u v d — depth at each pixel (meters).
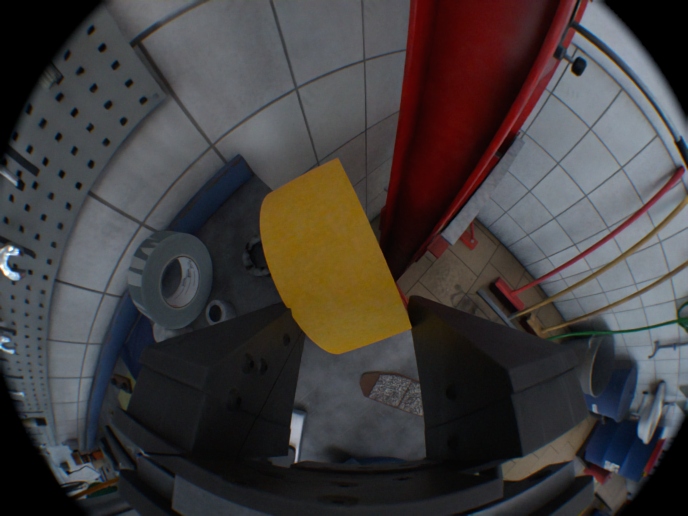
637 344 0.346
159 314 0.201
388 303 0.089
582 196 0.496
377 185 0.953
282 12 0.142
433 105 0.178
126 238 0.231
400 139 0.224
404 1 0.195
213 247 0.334
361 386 0.259
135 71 0.071
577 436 0.661
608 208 0.389
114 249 0.215
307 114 0.379
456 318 0.069
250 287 0.310
